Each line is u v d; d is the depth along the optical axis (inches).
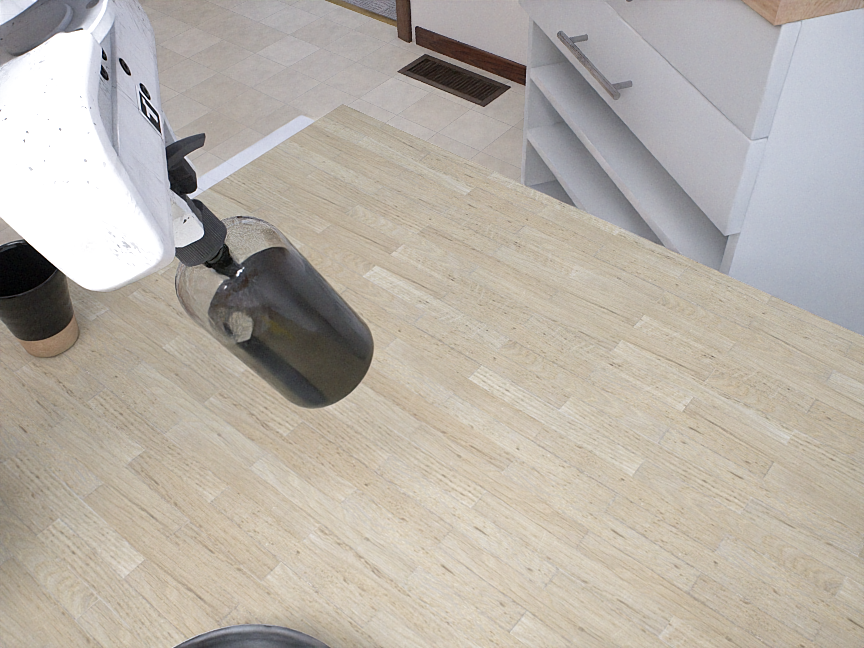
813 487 29.16
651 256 37.54
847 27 39.56
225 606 26.80
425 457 30.50
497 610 26.45
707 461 30.02
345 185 41.79
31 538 28.69
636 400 32.00
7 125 11.87
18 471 30.60
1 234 85.18
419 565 27.58
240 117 98.73
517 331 34.65
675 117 48.89
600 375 32.90
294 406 32.29
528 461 30.25
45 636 26.30
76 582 27.52
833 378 32.45
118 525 28.94
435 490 29.53
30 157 11.75
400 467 30.23
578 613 26.30
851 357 33.16
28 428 31.94
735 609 26.24
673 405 31.79
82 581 27.54
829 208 48.30
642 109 52.32
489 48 102.35
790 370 32.79
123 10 16.57
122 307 36.30
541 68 70.51
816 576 26.91
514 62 100.74
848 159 45.93
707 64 44.59
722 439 30.65
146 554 28.15
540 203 40.36
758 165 44.02
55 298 32.58
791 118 42.45
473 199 40.72
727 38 42.40
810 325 34.39
